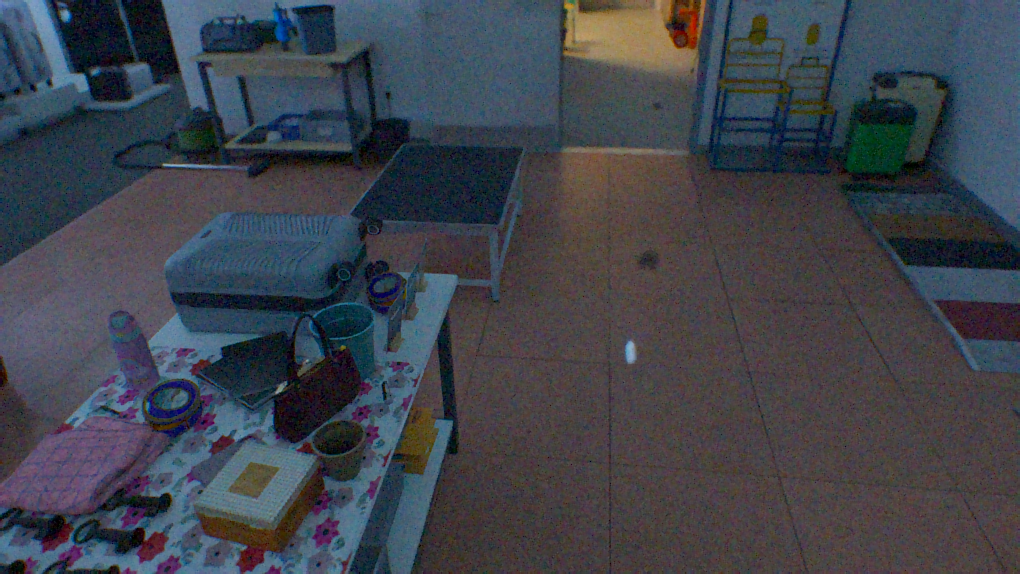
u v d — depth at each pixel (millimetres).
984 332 3035
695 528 2184
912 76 4555
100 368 2991
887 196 4351
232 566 1234
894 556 2078
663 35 9240
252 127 5422
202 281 1784
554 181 4769
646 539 2151
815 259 3711
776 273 3588
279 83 5333
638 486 2341
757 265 3667
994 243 3767
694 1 8751
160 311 3390
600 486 2344
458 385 2836
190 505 1360
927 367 2874
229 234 1914
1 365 2869
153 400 1541
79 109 6639
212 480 1296
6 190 4838
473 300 3418
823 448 2478
